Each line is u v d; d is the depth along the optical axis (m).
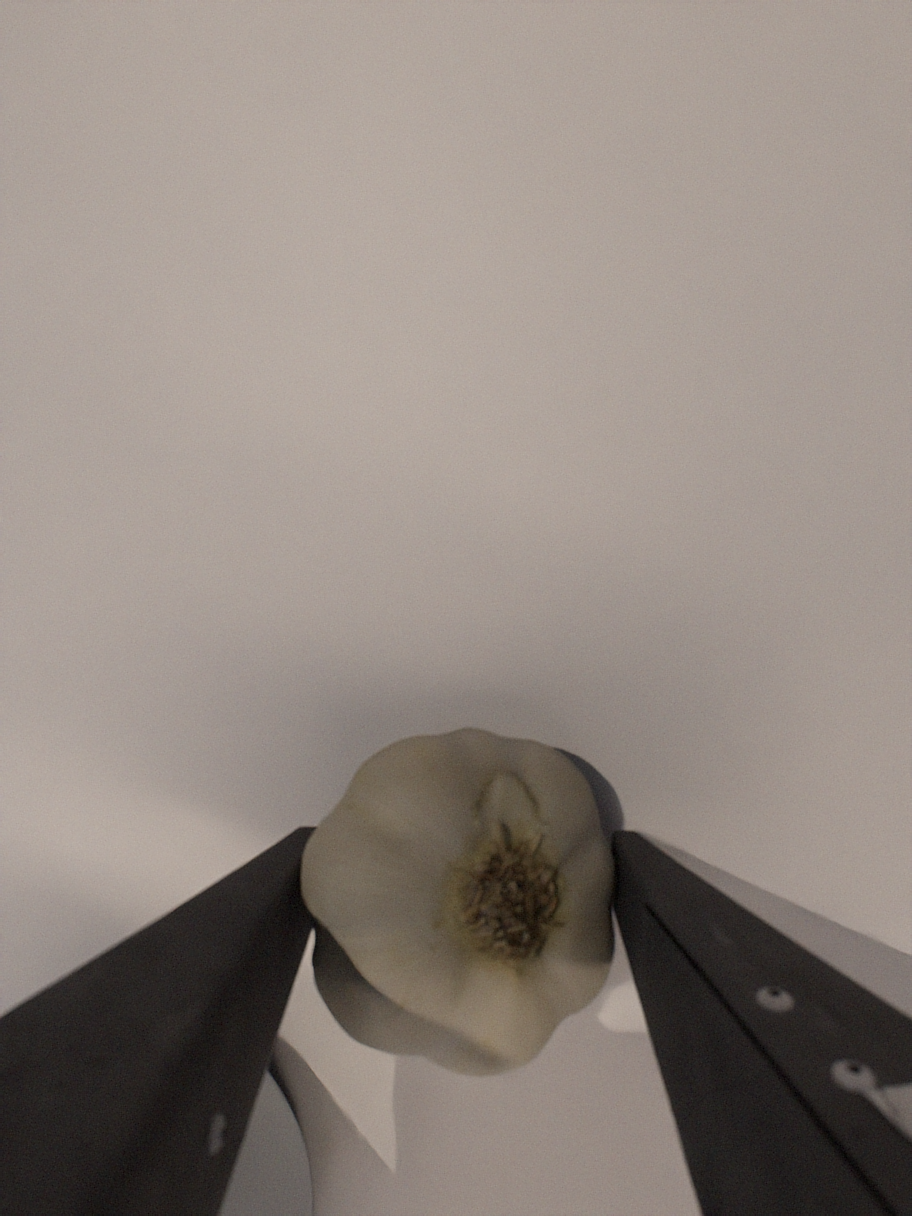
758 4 0.120
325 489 0.138
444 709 0.136
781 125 0.120
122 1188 0.056
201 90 0.138
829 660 0.124
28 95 0.144
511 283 0.129
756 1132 0.062
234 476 0.141
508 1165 0.139
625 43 0.124
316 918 0.103
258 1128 0.128
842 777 0.124
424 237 0.132
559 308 0.128
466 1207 0.141
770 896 0.128
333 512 0.138
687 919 0.094
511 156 0.128
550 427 0.130
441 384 0.133
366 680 0.139
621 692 0.130
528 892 0.105
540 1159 0.138
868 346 0.120
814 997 0.077
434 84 0.130
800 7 0.118
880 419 0.120
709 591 0.126
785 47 0.119
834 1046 0.069
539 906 0.107
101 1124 0.060
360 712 0.139
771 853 0.127
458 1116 0.140
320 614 0.139
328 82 0.133
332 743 0.141
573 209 0.127
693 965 0.084
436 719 0.137
